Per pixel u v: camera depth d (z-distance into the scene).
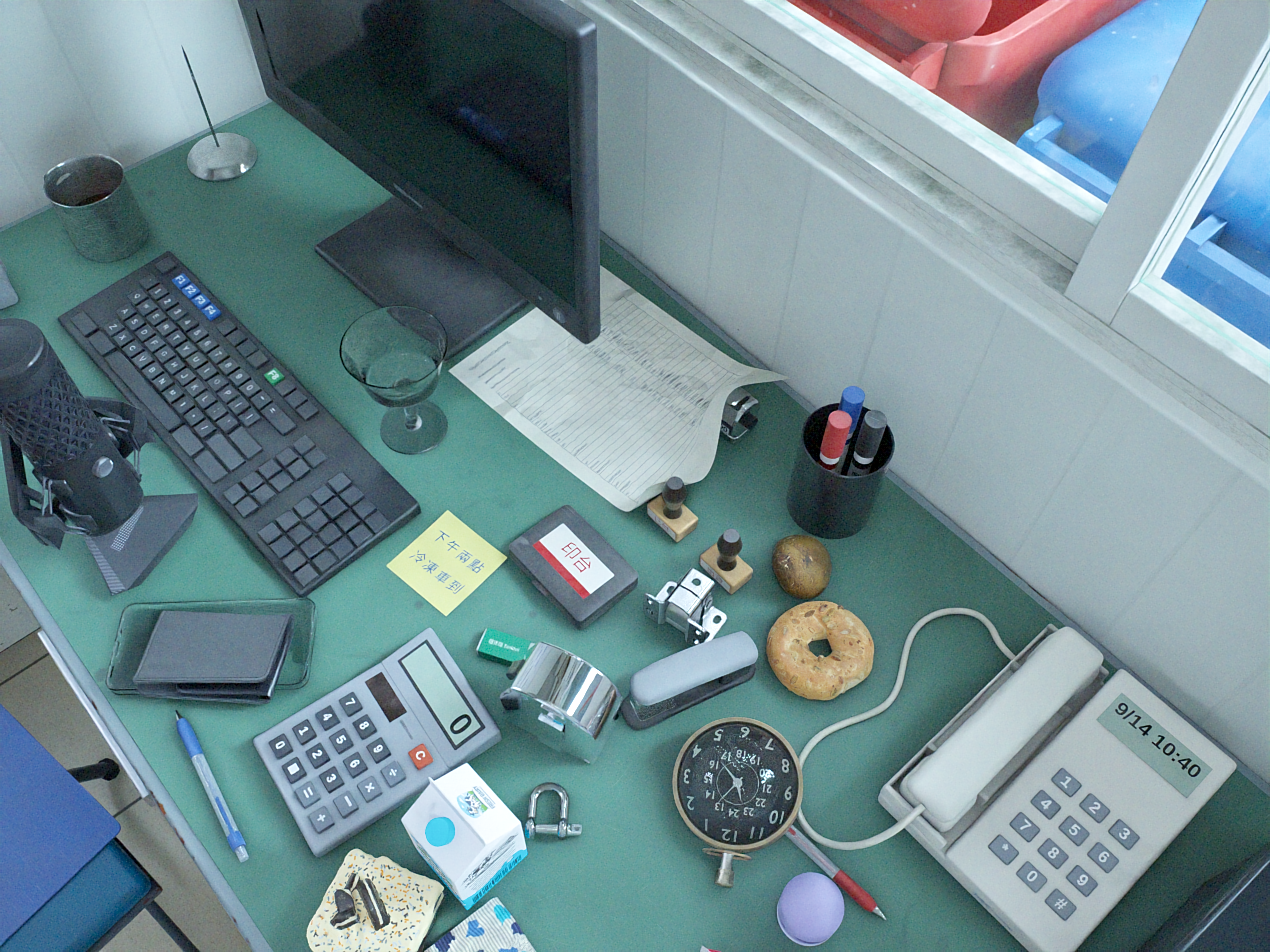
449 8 0.837
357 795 0.859
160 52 1.276
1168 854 0.860
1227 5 0.605
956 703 0.926
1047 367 0.834
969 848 0.828
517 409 1.088
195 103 1.349
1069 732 0.859
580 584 0.962
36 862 1.107
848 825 0.868
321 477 1.021
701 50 0.961
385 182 1.112
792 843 0.860
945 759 0.829
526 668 0.848
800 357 1.080
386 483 1.016
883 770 0.893
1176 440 0.778
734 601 0.976
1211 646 0.865
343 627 0.955
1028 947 0.808
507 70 0.831
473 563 0.991
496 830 0.770
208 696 0.899
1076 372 0.815
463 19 0.833
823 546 0.973
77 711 1.681
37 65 1.191
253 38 1.131
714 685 0.923
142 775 0.883
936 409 0.964
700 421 1.069
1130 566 0.886
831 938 0.822
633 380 1.110
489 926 0.814
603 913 0.829
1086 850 0.819
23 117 1.217
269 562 0.978
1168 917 0.834
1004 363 0.867
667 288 1.184
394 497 1.008
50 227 1.216
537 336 1.140
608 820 0.867
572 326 1.008
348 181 1.264
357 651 0.943
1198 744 0.847
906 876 0.848
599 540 0.987
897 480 1.052
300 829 0.847
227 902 0.830
